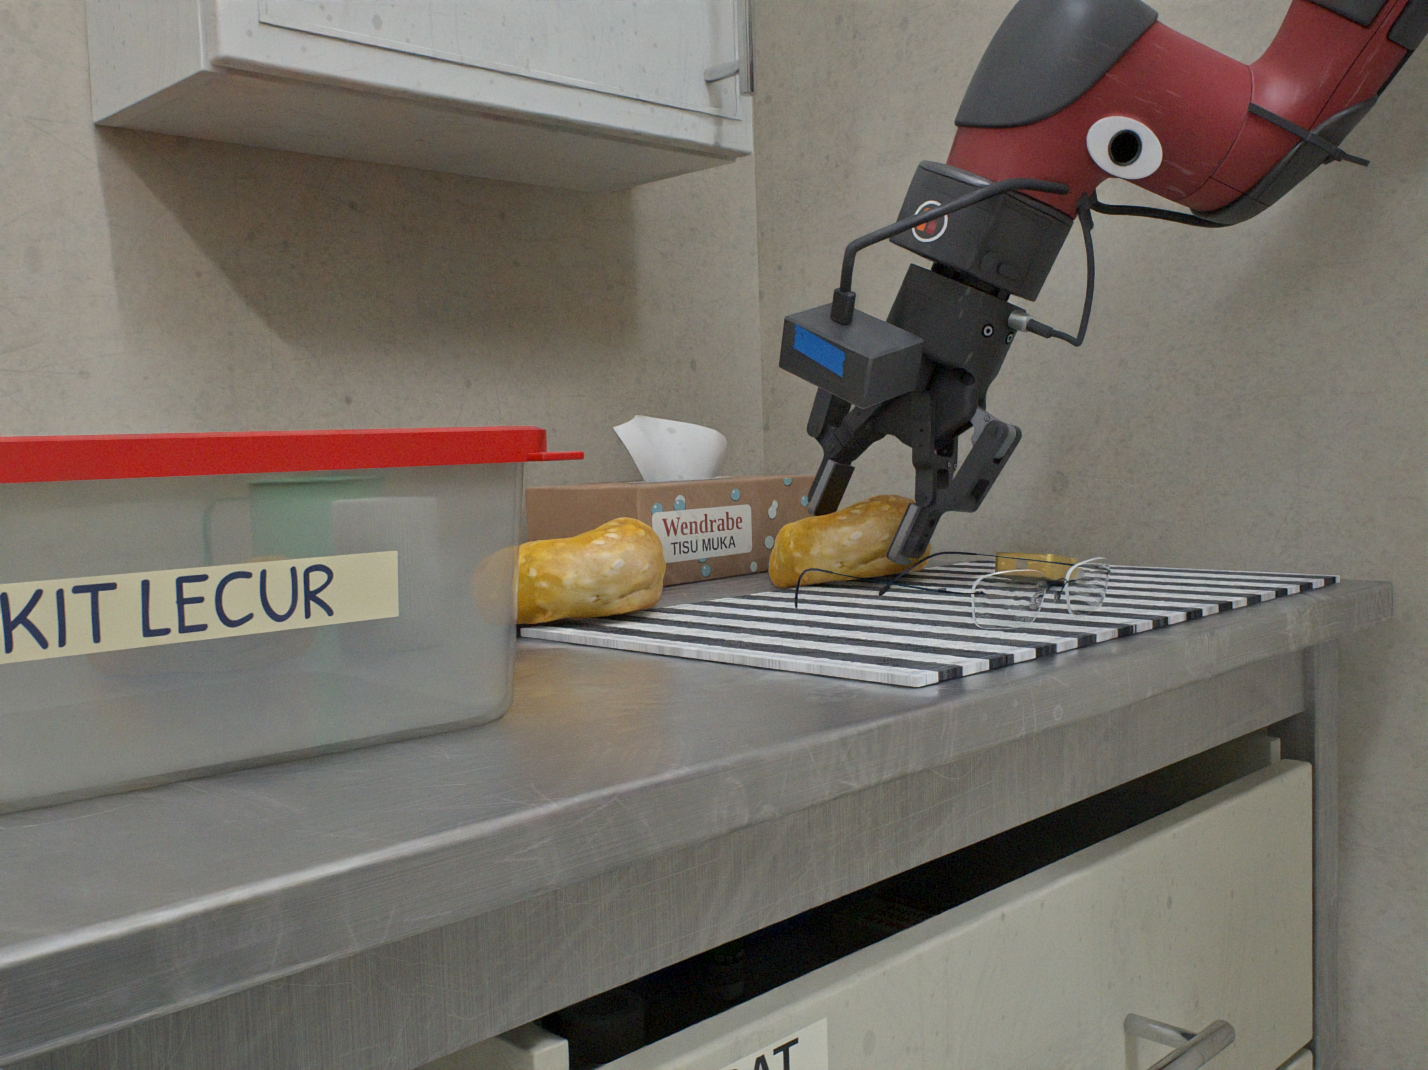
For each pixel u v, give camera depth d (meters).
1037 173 0.762
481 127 0.855
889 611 0.728
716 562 0.972
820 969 0.512
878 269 1.129
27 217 0.791
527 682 0.573
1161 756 0.692
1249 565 0.925
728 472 1.205
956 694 0.515
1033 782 0.607
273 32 0.716
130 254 0.833
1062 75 0.744
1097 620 0.668
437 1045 0.388
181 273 0.855
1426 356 0.837
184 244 0.856
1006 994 0.576
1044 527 1.035
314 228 0.919
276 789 0.403
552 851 0.375
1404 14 0.739
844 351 0.736
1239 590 0.769
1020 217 0.766
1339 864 0.897
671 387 1.154
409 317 0.972
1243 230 0.911
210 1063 0.341
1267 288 0.903
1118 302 0.979
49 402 0.802
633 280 1.121
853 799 0.518
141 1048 0.328
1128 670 0.600
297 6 0.725
